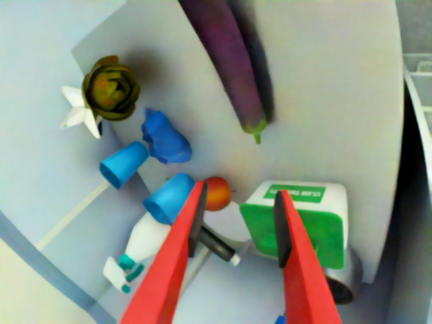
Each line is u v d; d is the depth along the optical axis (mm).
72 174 620
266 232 345
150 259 781
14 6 411
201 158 436
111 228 731
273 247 320
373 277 371
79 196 642
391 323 298
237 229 524
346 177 287
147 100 413
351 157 265
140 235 499
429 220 222
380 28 159
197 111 365
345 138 255
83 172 645
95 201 682
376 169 253
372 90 202
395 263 454
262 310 512
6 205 487
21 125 498
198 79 323
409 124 470
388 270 451
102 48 383
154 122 408
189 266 668
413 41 643
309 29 200
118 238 754
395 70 175
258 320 496
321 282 53
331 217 254
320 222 268
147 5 277
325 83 229
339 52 199
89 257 677
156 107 412
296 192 316
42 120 538
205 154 423
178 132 421
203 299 594
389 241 503
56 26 513
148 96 404
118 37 346
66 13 524
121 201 752
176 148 417
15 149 494
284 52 232
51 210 581
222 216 523
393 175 242
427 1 501
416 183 346
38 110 526
